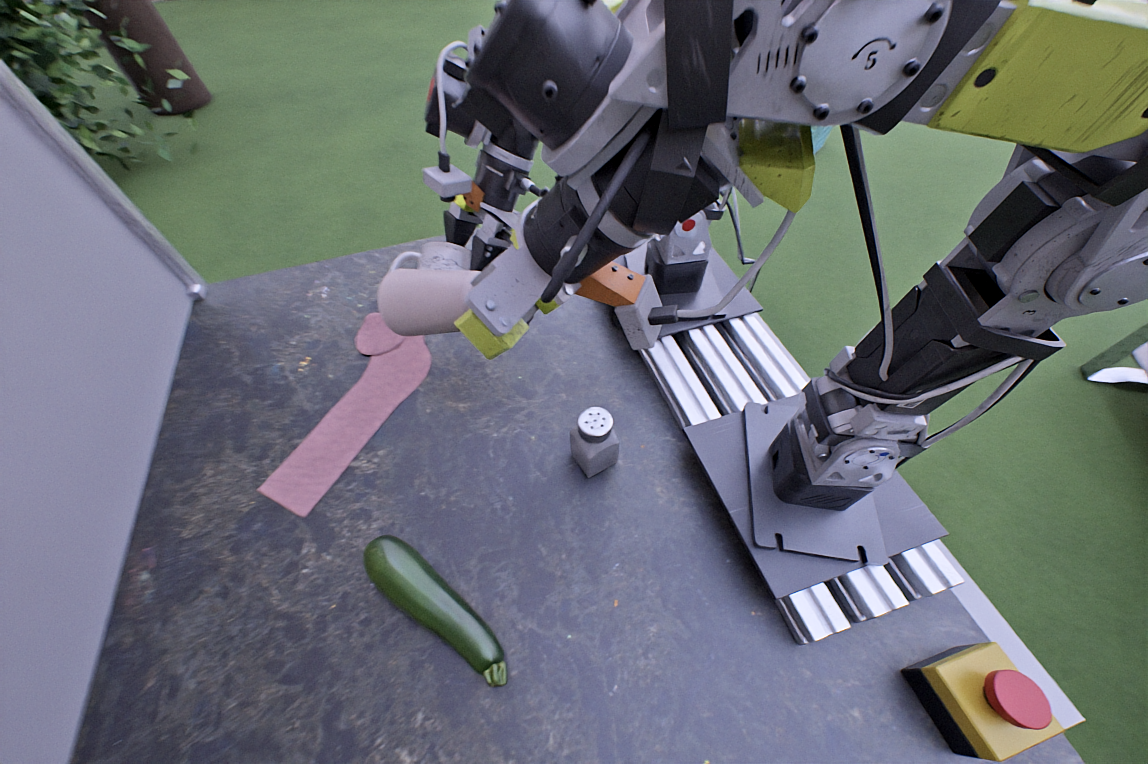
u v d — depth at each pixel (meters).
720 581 0.482
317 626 0.468
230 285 0.793
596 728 0.411
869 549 0.444
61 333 0.517
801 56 0.143
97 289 0.583
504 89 0.171
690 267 0.627
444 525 0.527
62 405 0.494
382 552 0.459
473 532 0.521
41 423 0.467
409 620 0.469
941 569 0.445
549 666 0.441
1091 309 0.227
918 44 0.139
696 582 0.482
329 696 0.432
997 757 0.351
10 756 0.369
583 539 0.512
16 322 0.470
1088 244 0.202
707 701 0.420
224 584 0.496
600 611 0.468
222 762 0.405
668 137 0.172
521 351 0.682
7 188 0.501
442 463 0.575
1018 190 0.225
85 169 0.601
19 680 0.389
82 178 0.608
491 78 0.166
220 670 0.447
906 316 0.310
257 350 0.700
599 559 0.499
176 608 0.483
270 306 0.758
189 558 0.514
